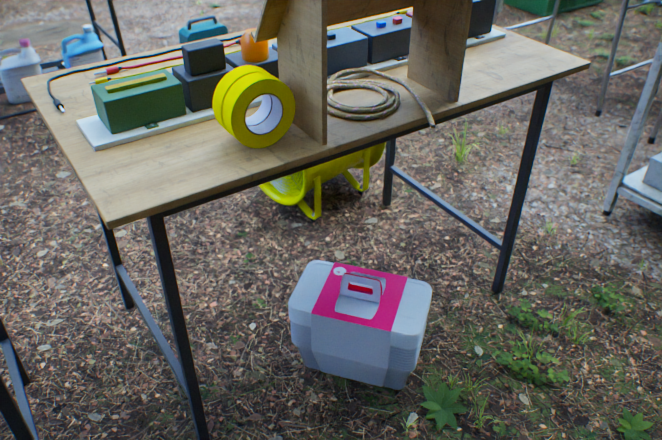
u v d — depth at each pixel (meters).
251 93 1.072
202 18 3.406
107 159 1.120
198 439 1.481
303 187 2.058
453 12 1.208
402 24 1.452
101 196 1.022
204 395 1.614
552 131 2.765
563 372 1.620
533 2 4.040
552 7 4.005
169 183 1.053
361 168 2.403
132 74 1.422
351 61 1.396
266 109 1.170
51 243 2.137
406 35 1.445
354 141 1.172
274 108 1.149
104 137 1.162
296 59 1.123
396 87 1.360
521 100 3.020
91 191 1.035
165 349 1.510
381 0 1.227
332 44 1.351
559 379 1.618
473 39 1.563
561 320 1.818
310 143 1.160
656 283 1.947
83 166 1.101
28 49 2.964
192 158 1.120
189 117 1.226
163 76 1.199
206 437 1.473
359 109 1.253
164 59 1.491
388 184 2.245
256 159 1.115
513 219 1.737
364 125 1.217
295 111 1.199
